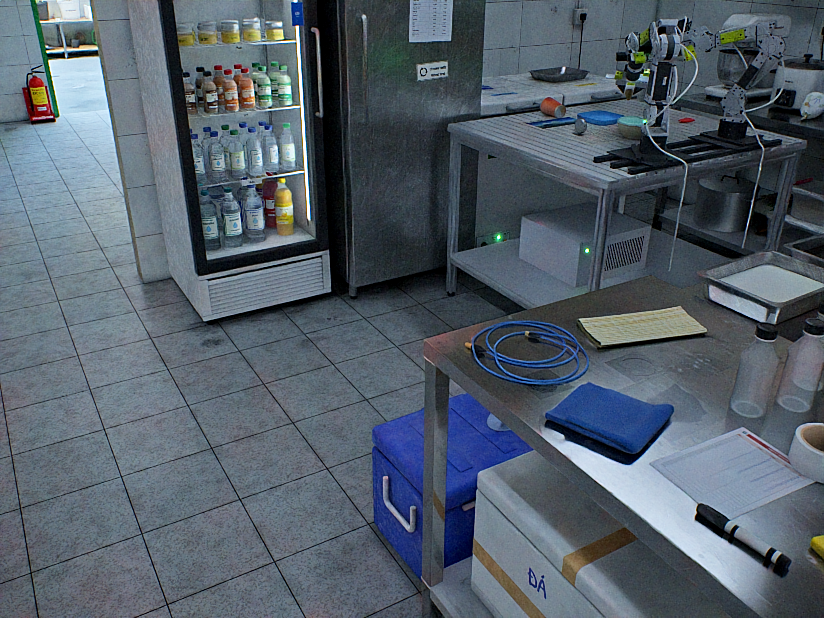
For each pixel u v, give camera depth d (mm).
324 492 2364
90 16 10372
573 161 2752
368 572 2069
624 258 3289
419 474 1882
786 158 3035
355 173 3222
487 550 1666
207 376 2979
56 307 3520
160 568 2078
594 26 4569
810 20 3936
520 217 3958
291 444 2585
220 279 3259
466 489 1842
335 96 3165
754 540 996
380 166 3272
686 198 4905
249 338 3259
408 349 3179
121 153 3460
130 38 3288
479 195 3759
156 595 1994
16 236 4340
